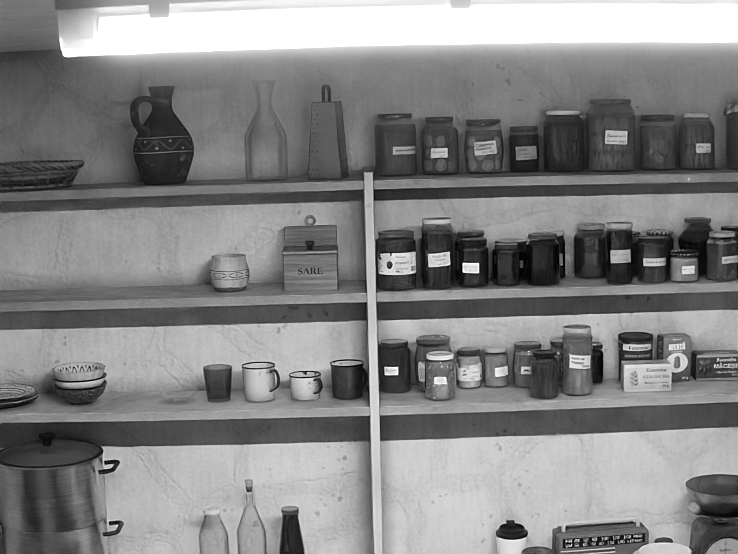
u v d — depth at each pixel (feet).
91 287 11.255
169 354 11.346
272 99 11.043
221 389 11.389
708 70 11.035
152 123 10.527
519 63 11.031
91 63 10.991
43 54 10.979
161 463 11.475
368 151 11.119
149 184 10.603
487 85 11.046
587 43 11.001
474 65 11.021
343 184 10.358
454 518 11.557
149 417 10.600
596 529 11.242
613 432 11.469
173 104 11.041
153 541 11.576
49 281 11.251
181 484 11.500
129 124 11.072
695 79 11.045
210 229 11.190
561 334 11.348
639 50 11.025
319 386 10.818
